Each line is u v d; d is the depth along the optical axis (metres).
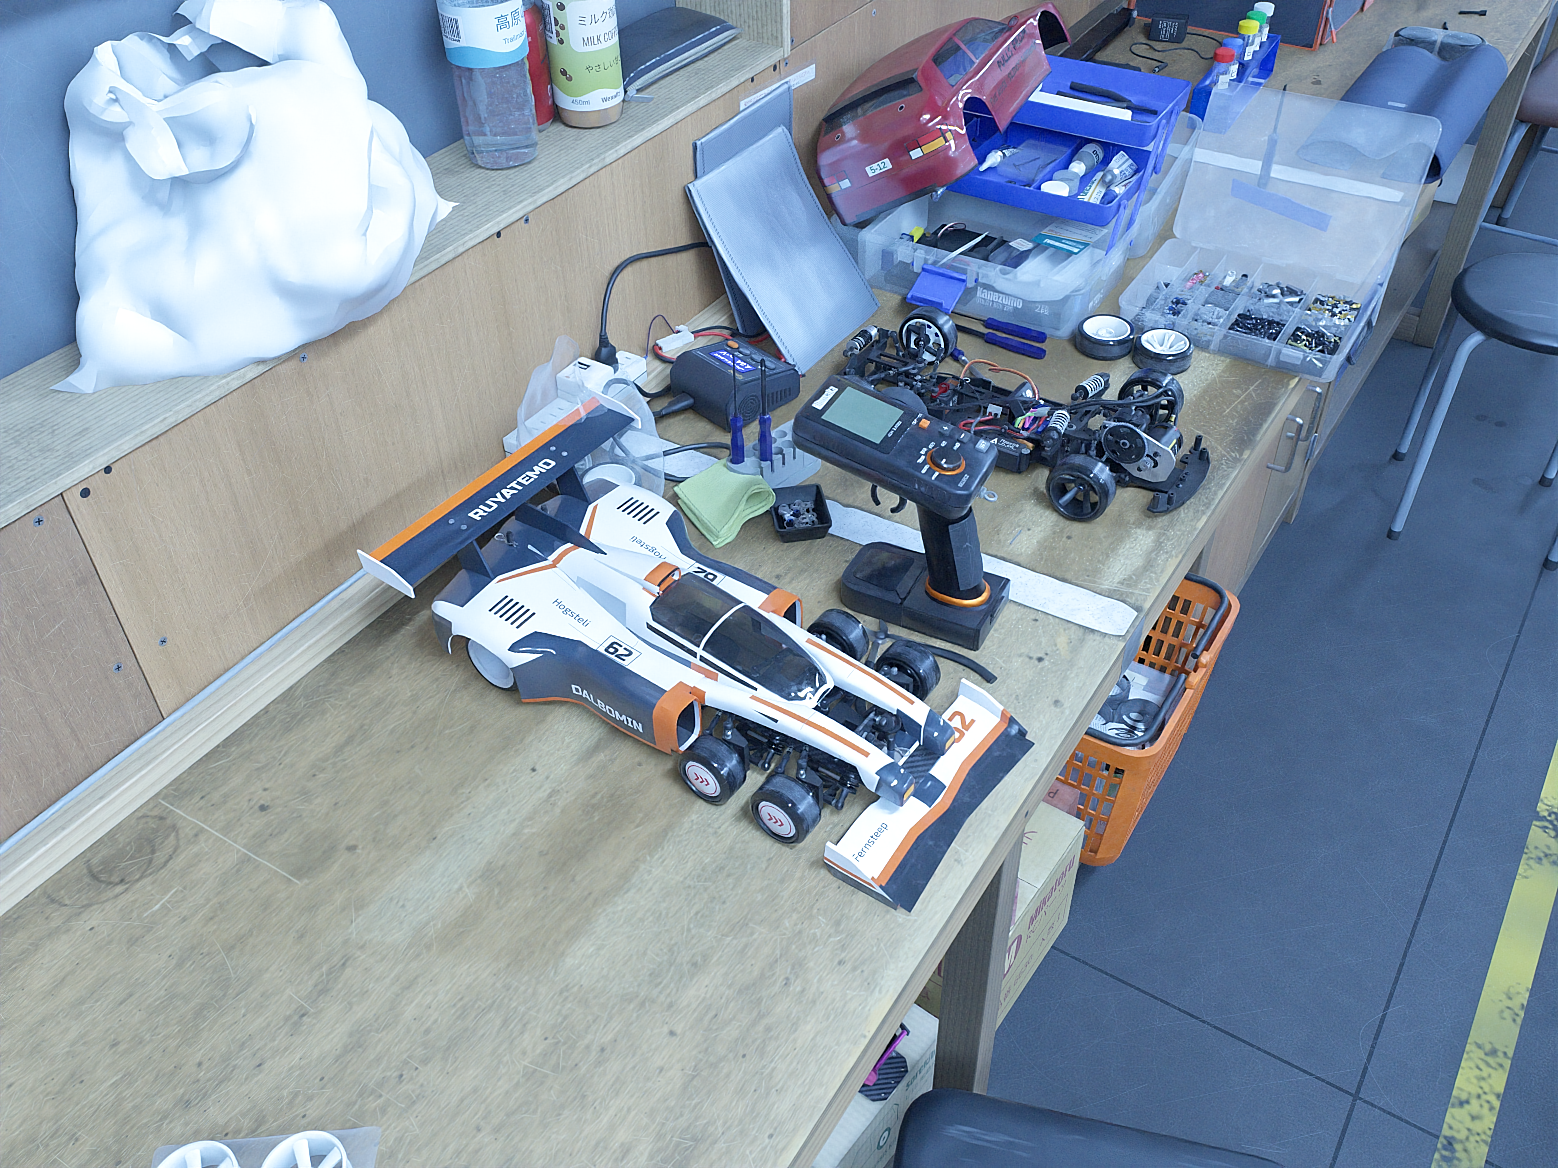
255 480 1.123
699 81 1.484
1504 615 2.337
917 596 1.223
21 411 1.031
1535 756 2.103
